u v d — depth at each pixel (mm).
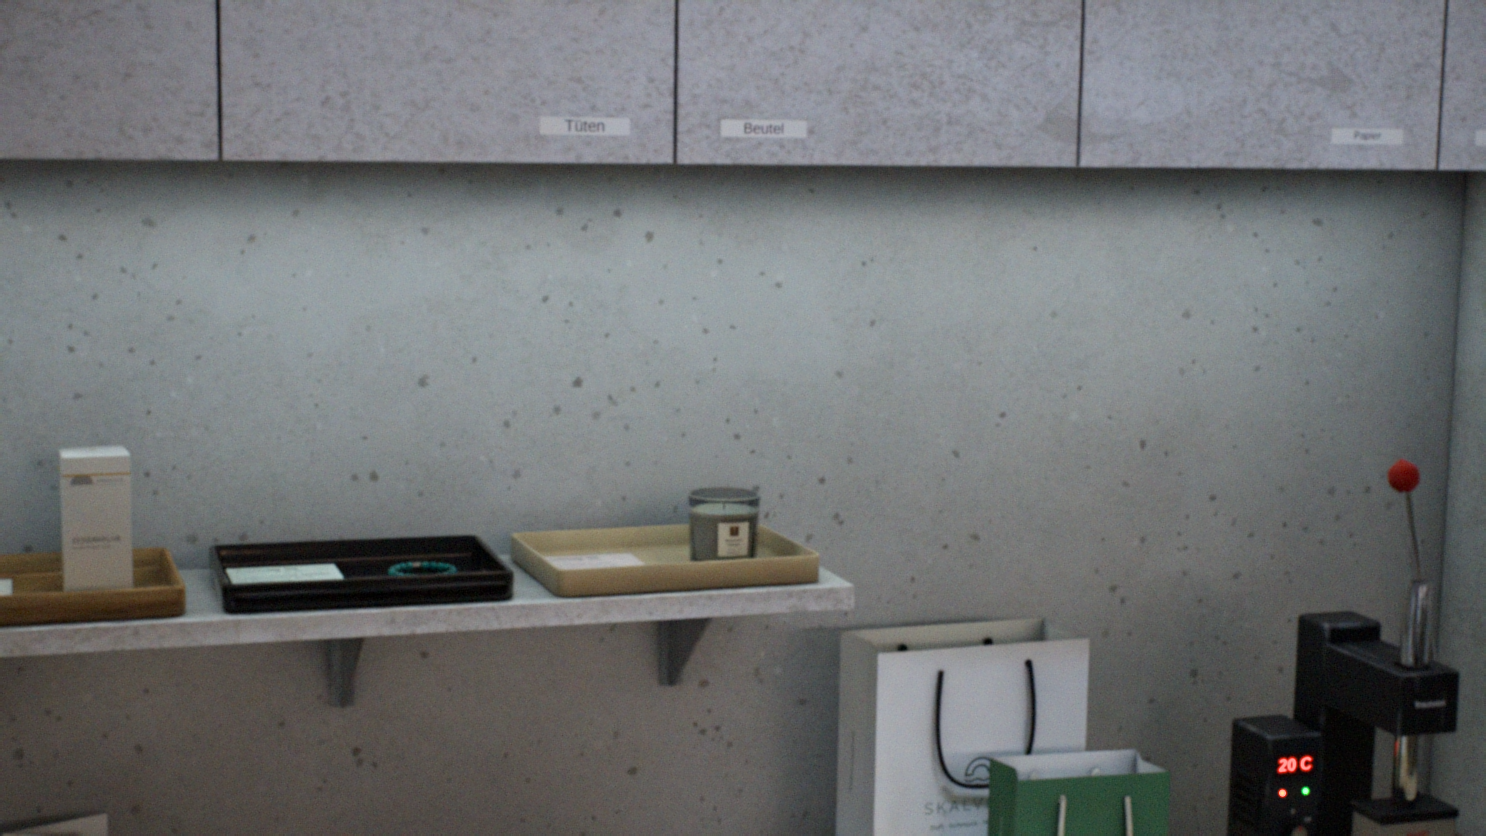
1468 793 2673
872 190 2422
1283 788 2383
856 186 2416
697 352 2386
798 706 2477
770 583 2215
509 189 2300
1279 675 2662
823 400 2437
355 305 2268
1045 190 2484
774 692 2466
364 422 2287
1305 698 2422
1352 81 2049
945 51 1924
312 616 2063
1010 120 1951
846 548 2469
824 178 2403
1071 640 2359
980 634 2433
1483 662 2639
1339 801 2414
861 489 2465
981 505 2512
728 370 2399
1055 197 2489
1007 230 2477
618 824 2431
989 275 2477
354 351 2274
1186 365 2568
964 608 2523
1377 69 2055
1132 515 2573
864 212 2422
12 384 2177
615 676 2407
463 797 2373
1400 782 2299
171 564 2136
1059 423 2528
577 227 2328
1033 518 2534
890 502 2478
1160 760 2628
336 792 2330
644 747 2428
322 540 2264
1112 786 2227
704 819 2461
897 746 2307
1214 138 2014
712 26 1858
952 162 1940
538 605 2128
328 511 2288
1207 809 2657
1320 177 2588
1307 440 2630
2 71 1694
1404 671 2267
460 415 2317
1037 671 2352
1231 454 2602
